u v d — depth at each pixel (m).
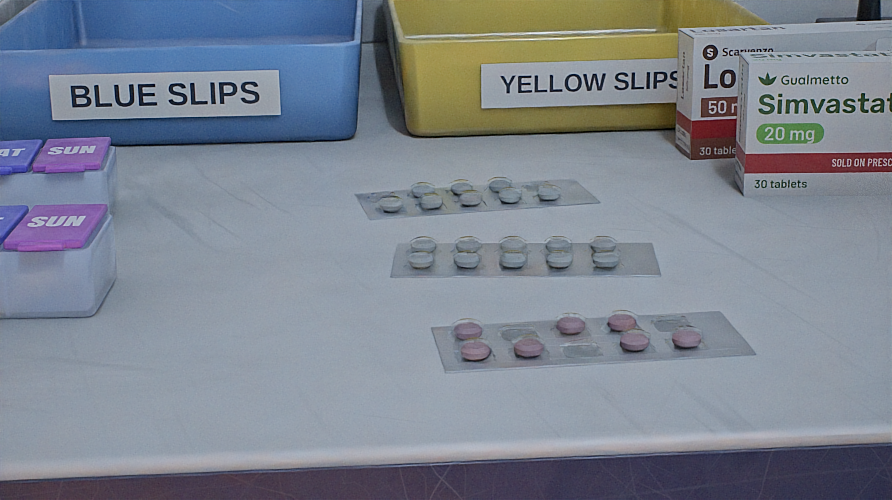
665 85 0.716
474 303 0.504
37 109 0.703
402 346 0.469
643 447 0.405
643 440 0.405
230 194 0.633
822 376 0.441
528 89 0.712
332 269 0.539
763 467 0.407
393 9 0.789
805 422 0.412
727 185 0.635
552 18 0.940
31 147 0.605
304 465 0.400
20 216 0.517
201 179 0.656
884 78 0.604
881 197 0.614
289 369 0.452
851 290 0.510
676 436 0.406
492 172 0.660
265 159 0.687
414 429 0.411
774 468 0.407
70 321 0.494
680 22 0.902
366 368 0.452
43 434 0.412
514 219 0.593
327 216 0.601
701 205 0.608
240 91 0.703
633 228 0.580
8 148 0.604
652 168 0.662
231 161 0.684
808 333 0.474
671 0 0.926
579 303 0.502
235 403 0.429
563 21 0.941
